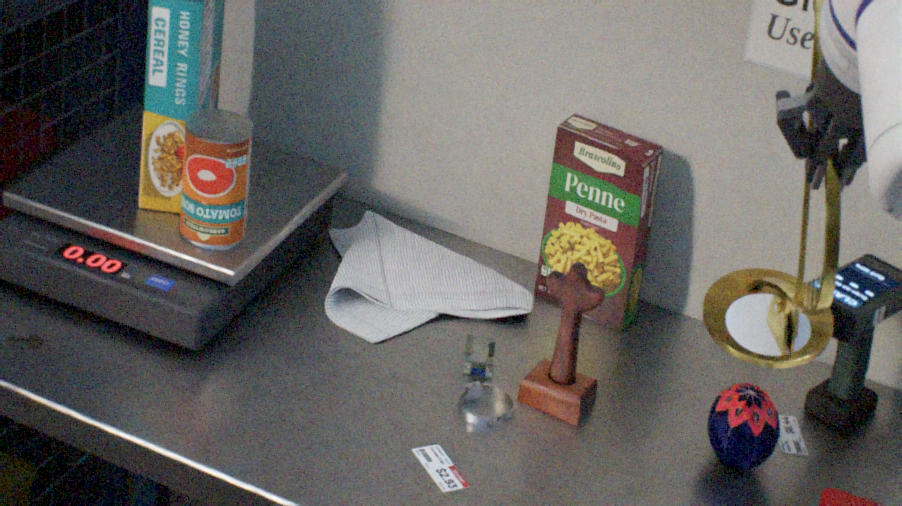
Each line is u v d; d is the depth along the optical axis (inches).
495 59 79.44
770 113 74.85
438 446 66.82
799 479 68.64
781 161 75.30
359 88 82.82
